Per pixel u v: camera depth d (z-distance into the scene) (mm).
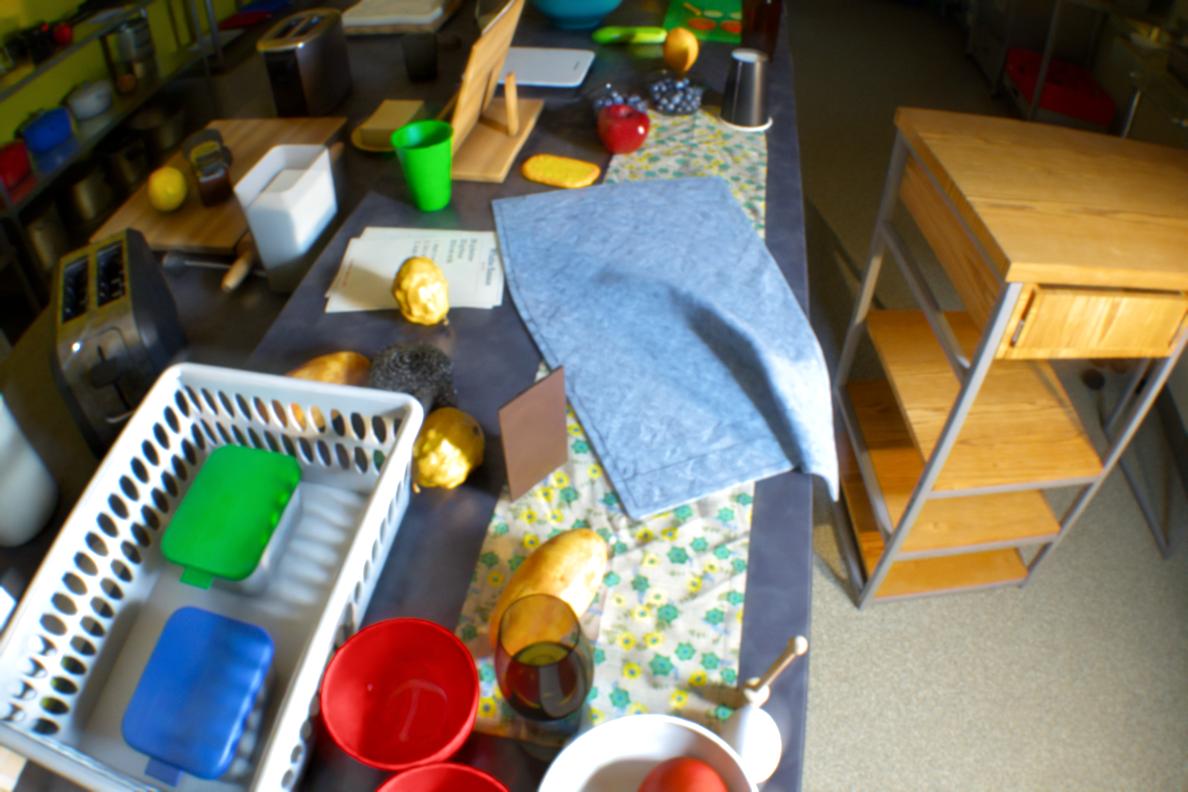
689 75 1346
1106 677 1484
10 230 2302
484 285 899
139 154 2841
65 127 2419
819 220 2797
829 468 709
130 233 881
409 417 602
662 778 450
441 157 960
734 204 1018
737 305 866
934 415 1459
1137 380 1859
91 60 2795
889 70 3953
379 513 543
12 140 2239
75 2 2585
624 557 642
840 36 4323
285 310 878
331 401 629
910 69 3995
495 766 516
